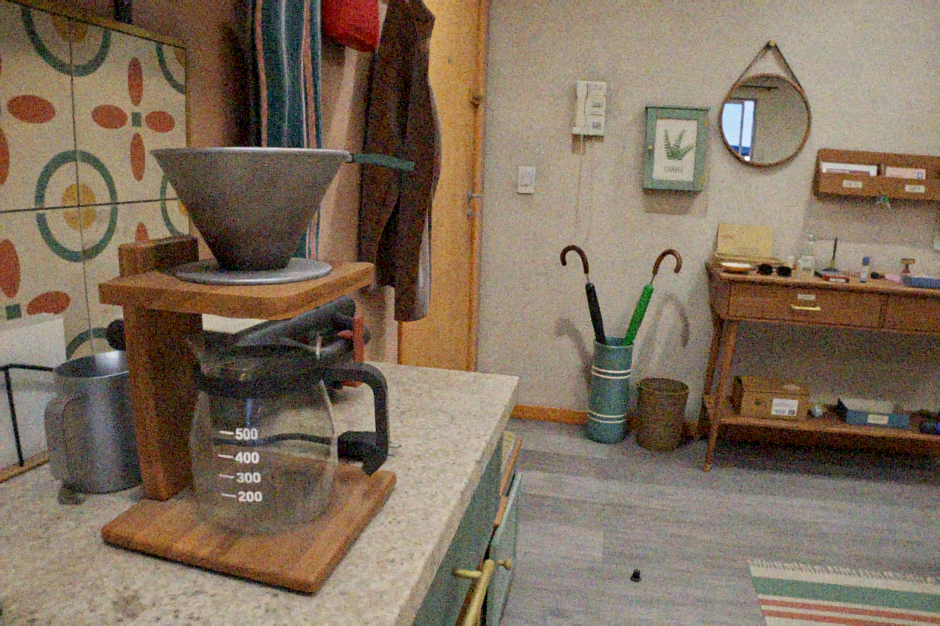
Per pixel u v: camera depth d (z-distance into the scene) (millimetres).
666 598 1683
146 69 729
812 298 2223
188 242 429
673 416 2609
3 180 555
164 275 380
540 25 2616
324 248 1302
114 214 705
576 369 2895
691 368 2774
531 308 2883
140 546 377
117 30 675
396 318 1509
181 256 422
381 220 1426
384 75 1407
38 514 417
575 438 2781
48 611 322
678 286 2714
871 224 2474
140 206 748
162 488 418
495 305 2919
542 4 2595
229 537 386
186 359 436
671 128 2525
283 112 914
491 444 614
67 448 444
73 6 621
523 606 1650
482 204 2816
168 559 380
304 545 383
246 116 974
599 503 2216
